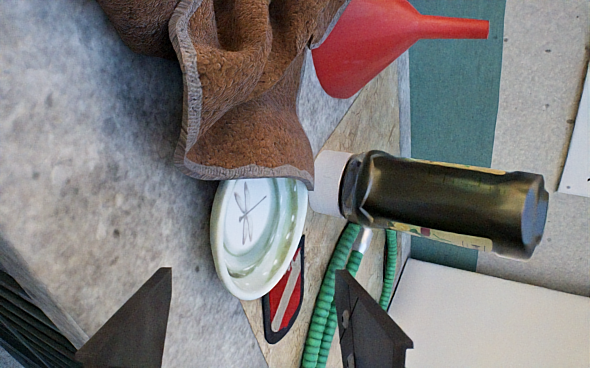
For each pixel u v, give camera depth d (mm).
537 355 566
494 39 488
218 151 200
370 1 298
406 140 609
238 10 171
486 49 500
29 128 136
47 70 138
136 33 144
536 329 595
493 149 580
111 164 169
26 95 133
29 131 136
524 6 449
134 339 108
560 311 608
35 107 136
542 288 646
